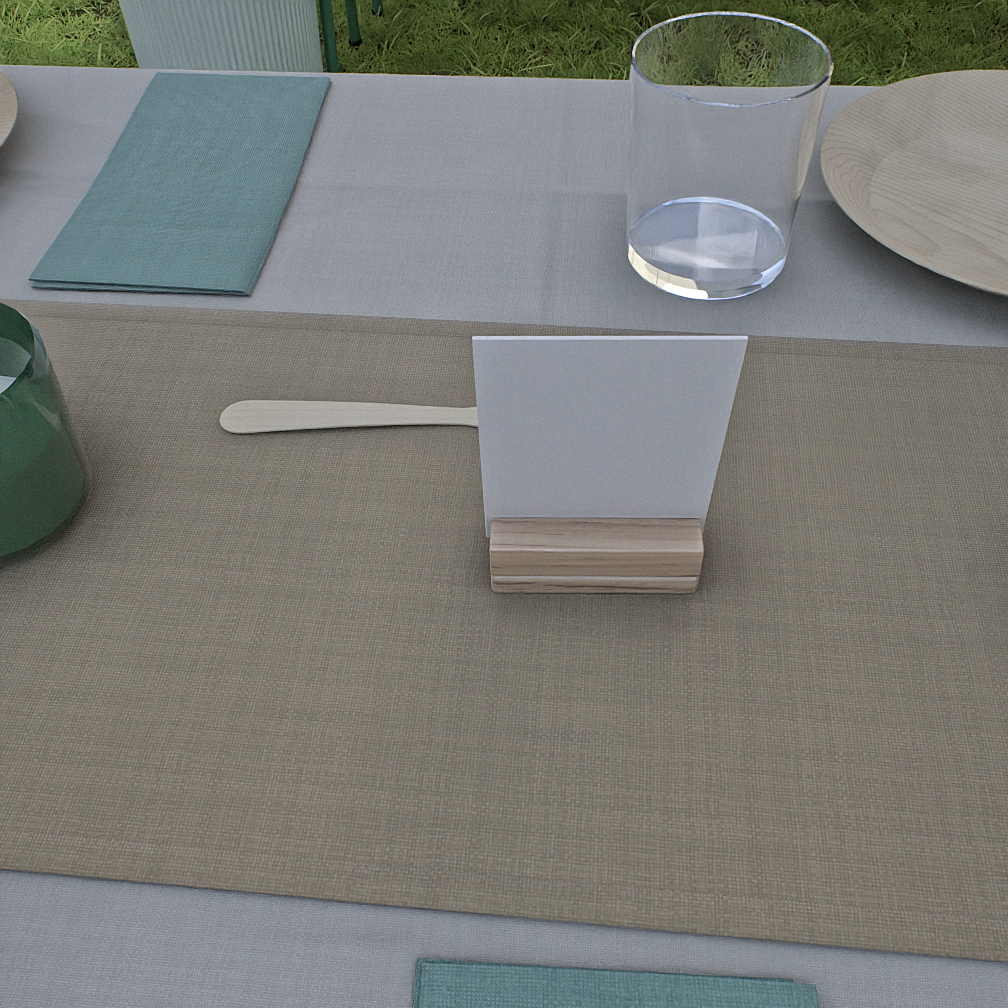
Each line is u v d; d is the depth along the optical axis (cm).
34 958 31.5
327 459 44.1
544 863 32.8
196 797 34.4
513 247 53.5
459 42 228.9
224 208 55.4
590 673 37.1
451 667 37.4
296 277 52.4
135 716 36.4
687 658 37.4
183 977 31.0
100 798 34.5
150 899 32.5
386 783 34.6
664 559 37.7
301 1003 30.5
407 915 32.0
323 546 41.1
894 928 31.2
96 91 64.6
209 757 35.3
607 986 30.2
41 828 33.9
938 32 229.8
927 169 56.9
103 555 41.0
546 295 51.0
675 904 31.8
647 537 37.8
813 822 33.4
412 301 51.0
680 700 36.3
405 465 43.7
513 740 35.5
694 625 38.3
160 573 40.4
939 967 30.8
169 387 47.1
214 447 44.6
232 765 35.1
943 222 53.8
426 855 33.0
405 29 233.6
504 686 36.8
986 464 43.2
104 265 52.5
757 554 40.4
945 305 50.0
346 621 38.8
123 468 44.0
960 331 48.8
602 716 36.0
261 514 42.2
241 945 31.6
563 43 226.7
